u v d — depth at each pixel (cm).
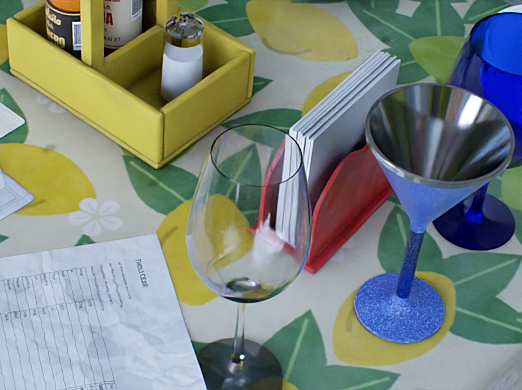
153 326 102.2
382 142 93.9
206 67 121.4
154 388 98.2
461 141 95.9
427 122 96.2
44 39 115.3
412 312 104.4
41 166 113.3
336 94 103.0
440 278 108.1
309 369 100.6
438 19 131.8
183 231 109.4
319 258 107.7
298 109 120.9
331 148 103.1
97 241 107.9
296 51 126.6
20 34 116.5
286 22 129.5
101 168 113.7
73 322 101.8
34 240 107.4
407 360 102.0
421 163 97.1
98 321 102.1
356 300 105.3
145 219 110.0
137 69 119.7
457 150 96.1
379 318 104.0
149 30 119.2
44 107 118.4
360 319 104.0
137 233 108.9
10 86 120.0
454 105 95.6
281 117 120.0
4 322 101.4
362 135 107.5
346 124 103.3
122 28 119.6
